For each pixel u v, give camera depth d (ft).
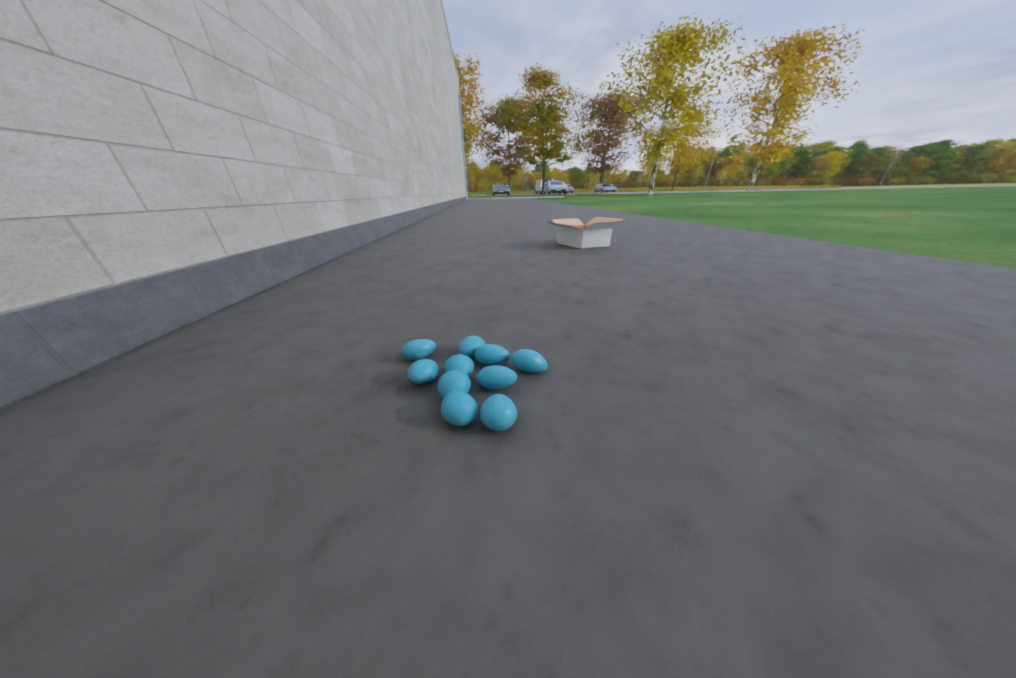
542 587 1.055
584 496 1.366
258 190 4.395
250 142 4.288
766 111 83.093
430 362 2.164
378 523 1.270
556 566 1.113
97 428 1.825
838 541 1.175
